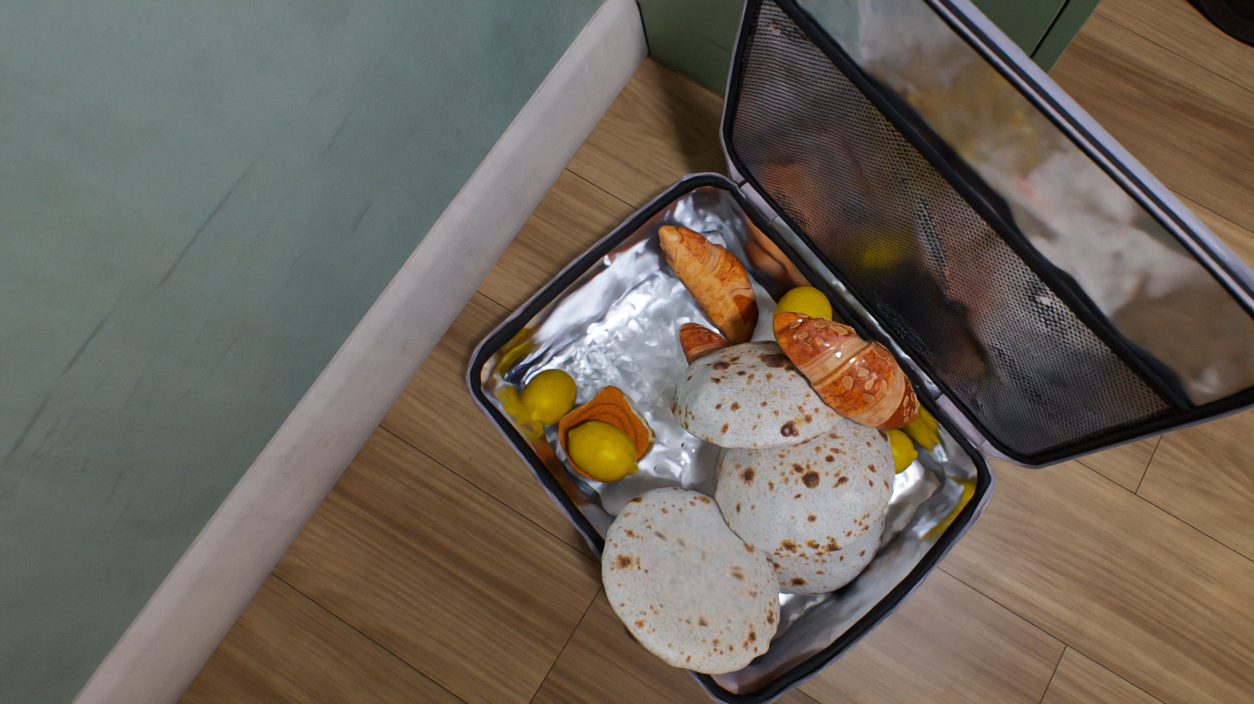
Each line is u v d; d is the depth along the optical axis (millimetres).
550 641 715
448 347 780
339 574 723
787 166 611
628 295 780
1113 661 727
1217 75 889
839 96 489
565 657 712
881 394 574
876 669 718
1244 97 883
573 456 664
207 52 404
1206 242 343
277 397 613
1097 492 766
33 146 351
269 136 469
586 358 771
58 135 358
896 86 442
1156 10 908
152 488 539
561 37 713
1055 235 415
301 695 697
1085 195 379
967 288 516
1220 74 889
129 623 595
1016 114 382
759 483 605
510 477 751
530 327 667
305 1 442
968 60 384
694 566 587
